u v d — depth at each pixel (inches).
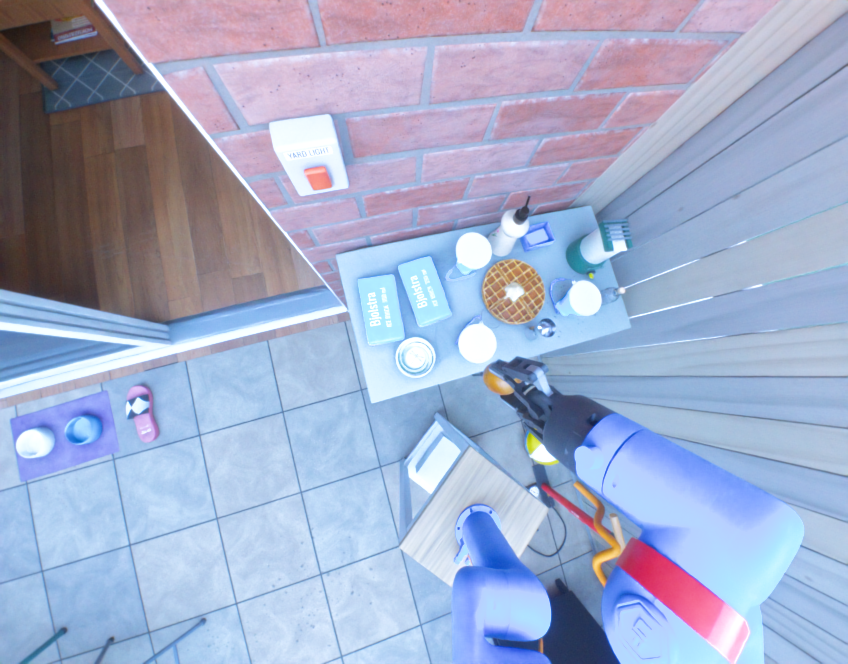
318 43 11.13
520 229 25.74
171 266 56.15
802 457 22.84
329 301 59.69
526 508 31.07
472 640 16.11
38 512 47.78
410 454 53.92
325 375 58.00
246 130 14.00
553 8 12.04
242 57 10.90
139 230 56.03
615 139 22.86
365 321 26.66
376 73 13.00
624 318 32.09
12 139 54.20
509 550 23.37
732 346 26.33
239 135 14.12
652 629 6.97
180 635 48.87
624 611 7.55
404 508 35.52
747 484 7.41
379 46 11.97
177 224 57.25
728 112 21.98
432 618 55.40
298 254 60.13
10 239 52.16
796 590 25.11
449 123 17.12
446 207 26.60
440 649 54.89
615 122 20.76
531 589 19.17
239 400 55.10
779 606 26.85
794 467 23.51
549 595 59.15
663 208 29.39
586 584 60.54
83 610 47.05
